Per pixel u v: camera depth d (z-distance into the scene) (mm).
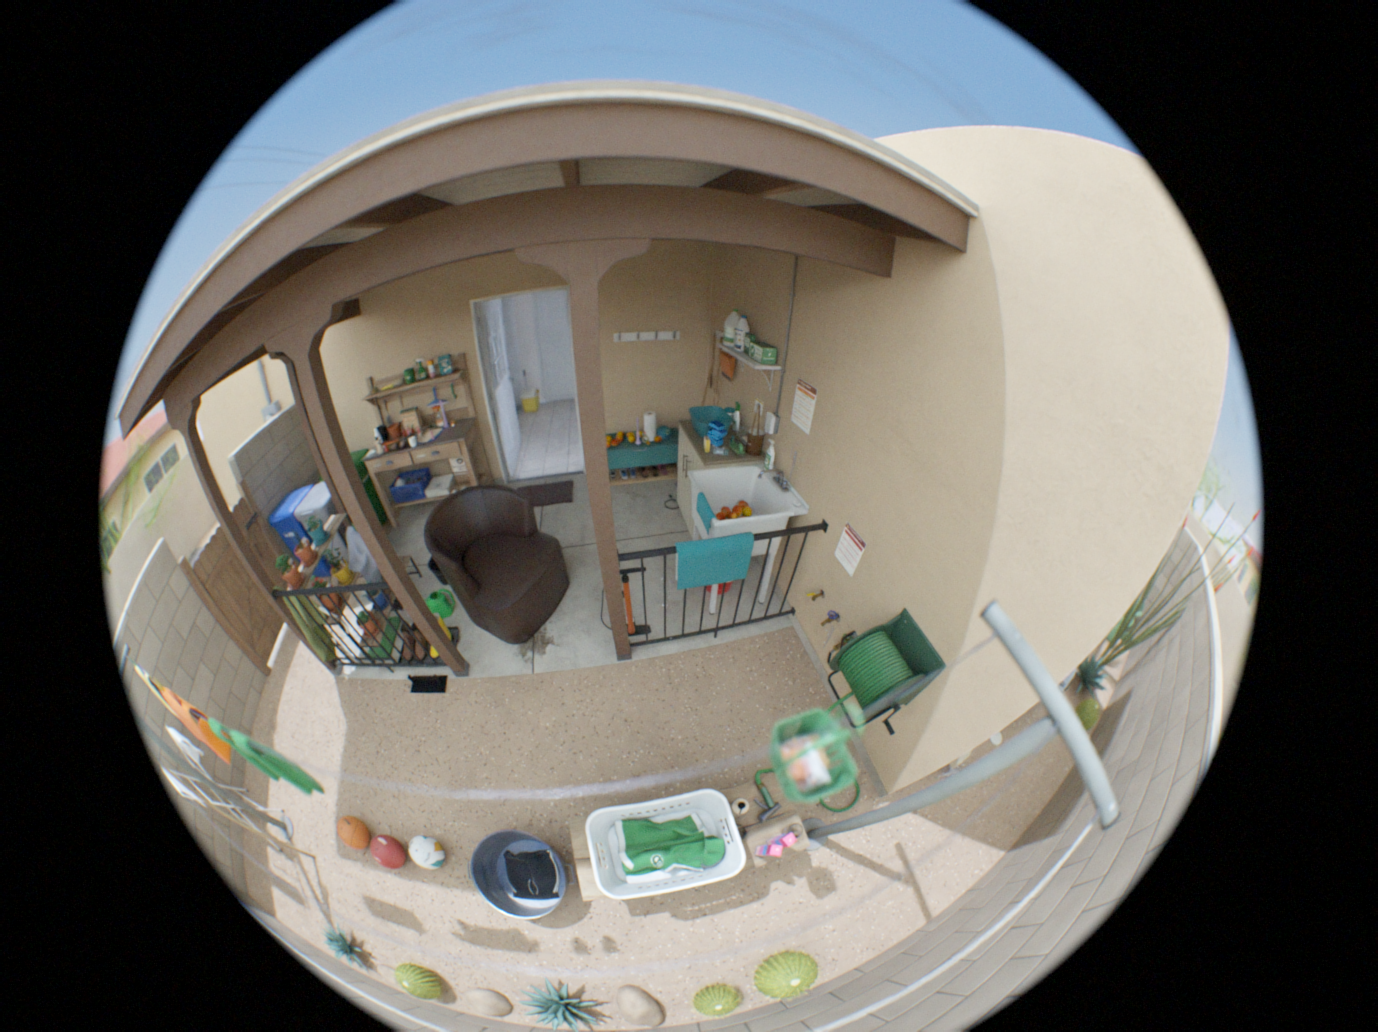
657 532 3249
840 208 1168
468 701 1846
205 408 1445
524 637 2210
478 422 3284
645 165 923
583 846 1005
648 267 2838
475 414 3191
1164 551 267
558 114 389
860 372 1474
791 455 2245
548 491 3705
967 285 786
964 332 872
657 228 890
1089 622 518
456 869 988
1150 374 247
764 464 2481
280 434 1985
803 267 1677
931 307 977
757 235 957
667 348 3380
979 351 835
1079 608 561
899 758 1333
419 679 1822
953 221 657
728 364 2835
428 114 260
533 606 2199
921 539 1262
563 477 3946
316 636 1516
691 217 886
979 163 470
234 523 899
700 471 2443
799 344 1919
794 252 1013
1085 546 551
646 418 3510
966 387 931
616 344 3232
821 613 2086
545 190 727
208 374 433
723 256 2671
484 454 3459
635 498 3657
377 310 2241
